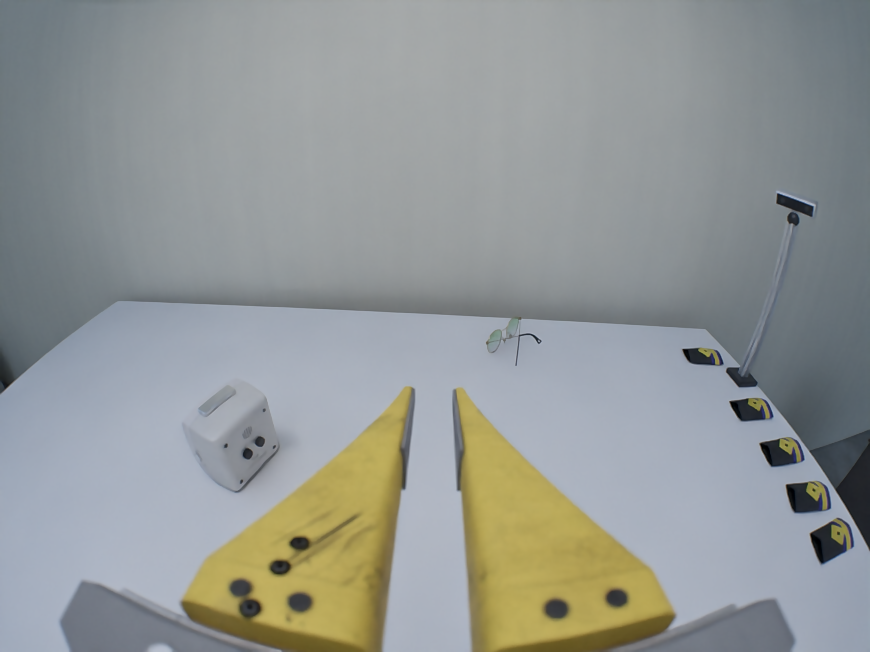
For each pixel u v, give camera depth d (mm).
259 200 785
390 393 581
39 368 535
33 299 972
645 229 765
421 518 378
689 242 767
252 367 626
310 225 811
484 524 71
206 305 859
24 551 186
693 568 279
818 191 628
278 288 892
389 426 117
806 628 144
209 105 668
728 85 561
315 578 52
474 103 669
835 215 646
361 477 87
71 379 525
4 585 123
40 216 788
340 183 763
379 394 578
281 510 70
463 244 817
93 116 642
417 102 674
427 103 674
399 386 598
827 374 929
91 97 611
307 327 766
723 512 336
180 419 484
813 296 786
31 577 163
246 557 53
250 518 354
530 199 759
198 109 671
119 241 839
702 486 382
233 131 703
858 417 1059
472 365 655
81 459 361
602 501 388
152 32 547
